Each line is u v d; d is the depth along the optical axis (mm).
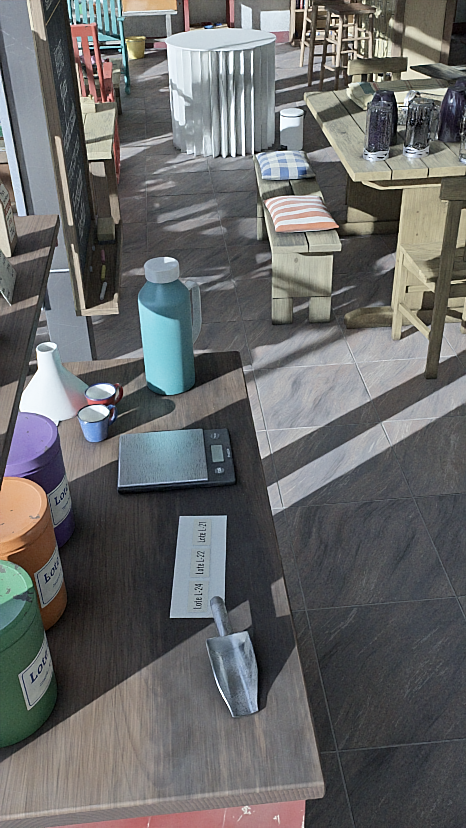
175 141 6125
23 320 1183
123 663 1110
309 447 2984
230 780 966
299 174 4068
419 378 3358
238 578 1235
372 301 3950
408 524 2627
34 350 3632
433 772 1920
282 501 2739
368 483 2804
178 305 1554
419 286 3495
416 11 6822
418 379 3352
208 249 4530
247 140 5920
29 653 964
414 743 1985
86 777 974
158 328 1573
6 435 946
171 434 1516
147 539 1311
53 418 1592
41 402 1594
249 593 1209
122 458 1459
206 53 5563
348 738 1998
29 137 1732
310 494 2763
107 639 1145
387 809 1850
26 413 1280
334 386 3324
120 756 996
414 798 1869
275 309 3727
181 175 5606
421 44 6974
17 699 976
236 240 4628
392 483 2801
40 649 989
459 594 2375
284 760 986
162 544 1301
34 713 1011
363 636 2256
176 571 1249
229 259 4410
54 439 1220
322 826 1821
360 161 3318
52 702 1047
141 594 1213
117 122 6229
